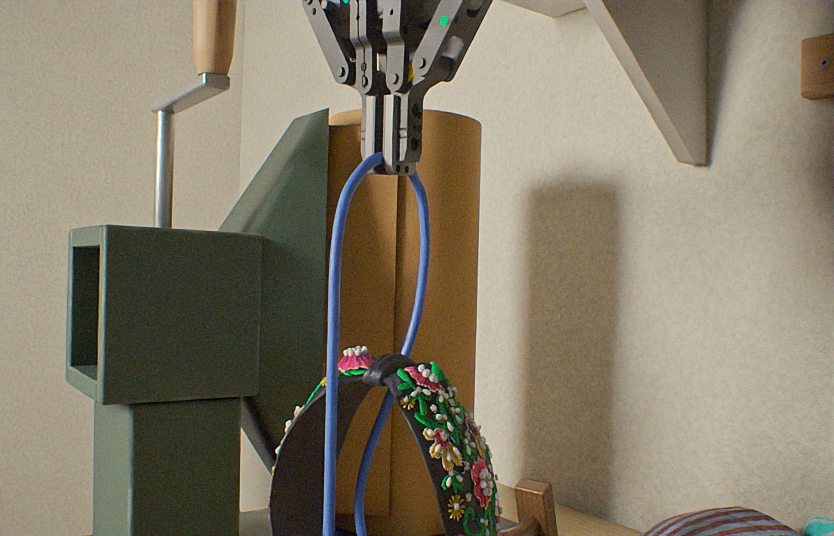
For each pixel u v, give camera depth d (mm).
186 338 504
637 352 712
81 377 515
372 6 419
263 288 544
